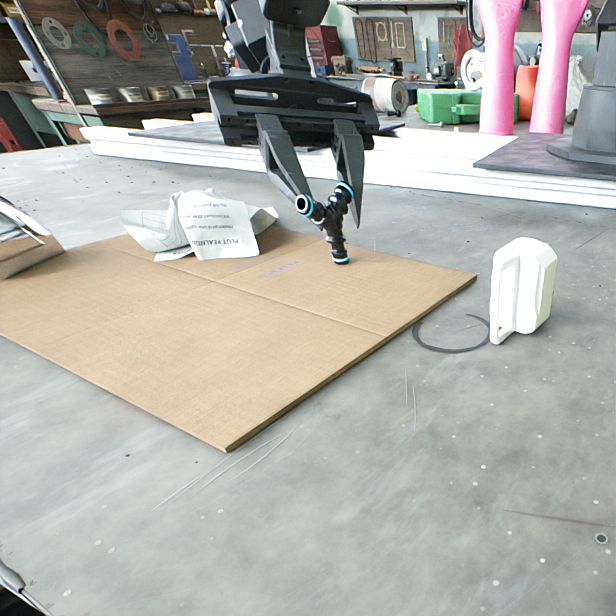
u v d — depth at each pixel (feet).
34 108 8.955
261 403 0.807
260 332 1.005
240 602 0.534
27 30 8.990
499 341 1.010
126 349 0.935
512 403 0.851
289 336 0.995
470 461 0.728
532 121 3.530
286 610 0.529
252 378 0.866
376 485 0.683
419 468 0.713
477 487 0.685
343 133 1.250
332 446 0.747
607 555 0.598
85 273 1.231
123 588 0.543
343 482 0.686
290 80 1.139
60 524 0.612
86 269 1.253
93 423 0.775
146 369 0.881
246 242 1.352
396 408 0.830
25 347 0.953
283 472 0.698
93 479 0.676
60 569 0.560
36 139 9.722
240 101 1.147
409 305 1.130
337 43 15.954
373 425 0.791
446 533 0.618
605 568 0.583
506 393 0.876
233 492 0.664
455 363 0.955
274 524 0.622
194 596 0.538
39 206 1.748
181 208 1.251
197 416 0.774
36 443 0.733
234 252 1.344
